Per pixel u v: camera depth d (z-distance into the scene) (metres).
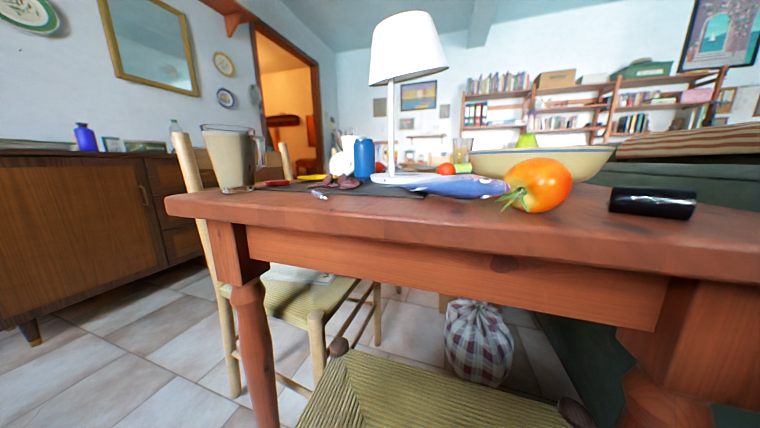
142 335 0.955
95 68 1.235
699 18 2.322
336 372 0.344
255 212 0.272
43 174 0.860
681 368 0.196
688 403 0.208
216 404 0.682
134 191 1.113
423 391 0.315
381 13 2.692
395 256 0.292
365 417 0.284
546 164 0.199
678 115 2.427
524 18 2.797
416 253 0.282
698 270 0.148
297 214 0.251
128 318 1.059
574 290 0.231
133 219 1.115
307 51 2.993
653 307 0.212
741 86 2.337
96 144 1.096
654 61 2.272
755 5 2.189
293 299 0.524
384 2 2.505
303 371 0.788
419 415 0.284
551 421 0.279
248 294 0.402
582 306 0.232
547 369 0.791
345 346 0.383
